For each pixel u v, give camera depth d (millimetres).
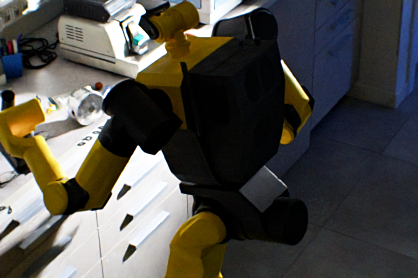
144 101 2133
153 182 3233
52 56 3200
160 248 3406
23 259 2706
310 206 4062
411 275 3693
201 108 2225
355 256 3794
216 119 2216
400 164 4303
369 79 4692
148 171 3132
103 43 3065
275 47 2263
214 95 2184
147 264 3354
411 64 4690
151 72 2249
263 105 2251
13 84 3077
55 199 2243
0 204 2556
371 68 4655
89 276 3040
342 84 4538
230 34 2436
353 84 4671
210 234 2427
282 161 4156
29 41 3308
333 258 3786
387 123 4581
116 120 2145
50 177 2301
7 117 2358
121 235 3145
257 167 2330
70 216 2854
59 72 3135
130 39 3114
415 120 4601
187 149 2288
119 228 3121
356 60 4617
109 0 3068
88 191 2215
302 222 2393
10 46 3050
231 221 2409
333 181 4206
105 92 2979
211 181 2334
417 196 4107
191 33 3344
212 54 2267
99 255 3059
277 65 2276
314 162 4326
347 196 4115
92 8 3052
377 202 4077
